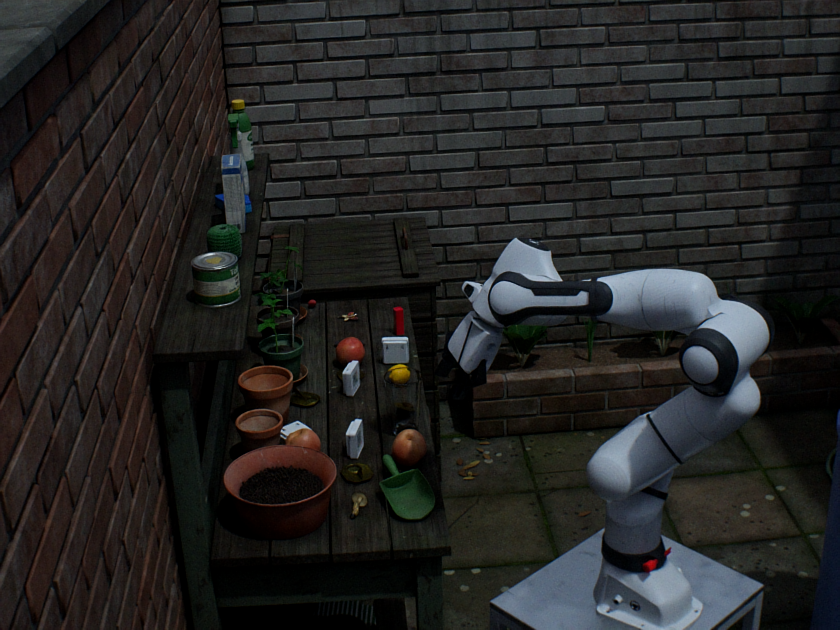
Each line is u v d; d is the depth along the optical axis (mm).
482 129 4232
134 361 2070
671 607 2167
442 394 4554
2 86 1241
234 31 4085
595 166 4283
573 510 3803
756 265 4434
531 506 3844
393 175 4275
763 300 4489
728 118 4245
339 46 4111
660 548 2211
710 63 4175
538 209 4328
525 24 4110
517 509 3833
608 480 2086
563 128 4236
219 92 3914
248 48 4103
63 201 1618
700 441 2024
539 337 4338
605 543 2237
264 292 3350
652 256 4407
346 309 3456
